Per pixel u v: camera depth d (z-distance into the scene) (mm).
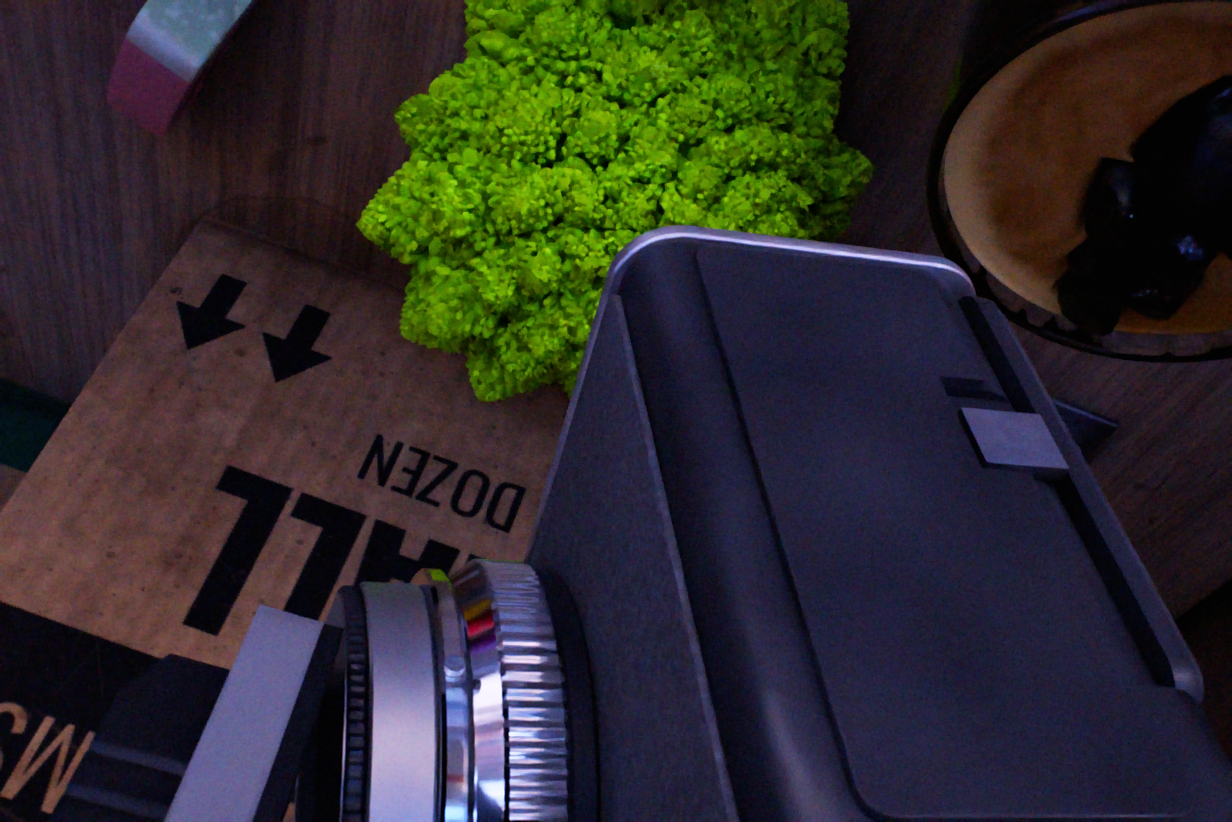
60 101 537
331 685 108
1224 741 550
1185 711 86
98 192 575
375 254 558
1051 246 280
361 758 102
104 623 458
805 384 101
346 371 539
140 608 463
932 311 112
